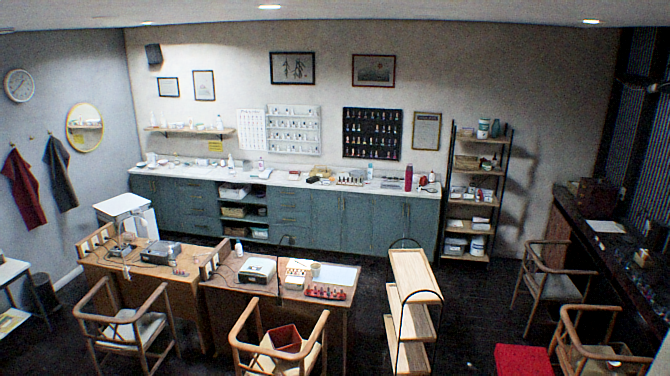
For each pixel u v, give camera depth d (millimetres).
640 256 2590
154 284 2992
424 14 2933
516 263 4376
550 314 3226
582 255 3622
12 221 3252
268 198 4411
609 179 3688
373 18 3817
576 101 3721
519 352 2663
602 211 3281
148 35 4422
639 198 3105
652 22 1991
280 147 4594
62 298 3673
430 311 3626
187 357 3052
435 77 3945
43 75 3450
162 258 2951
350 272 2921
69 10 1737
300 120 4418
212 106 4589
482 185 4255
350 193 4174
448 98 3994
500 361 2597
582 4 1505
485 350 3134
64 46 3650
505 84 3819
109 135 4443
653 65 2845
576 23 2897
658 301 2184
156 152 5001
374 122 4249
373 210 4191
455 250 4349
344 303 2584
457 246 4432
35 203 3347
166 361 2999
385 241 4299
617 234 3022
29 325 3262
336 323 2735
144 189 4752
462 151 4166
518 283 3497
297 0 1879
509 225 4357
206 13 2705
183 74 4514
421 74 3963
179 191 4643
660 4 1197
